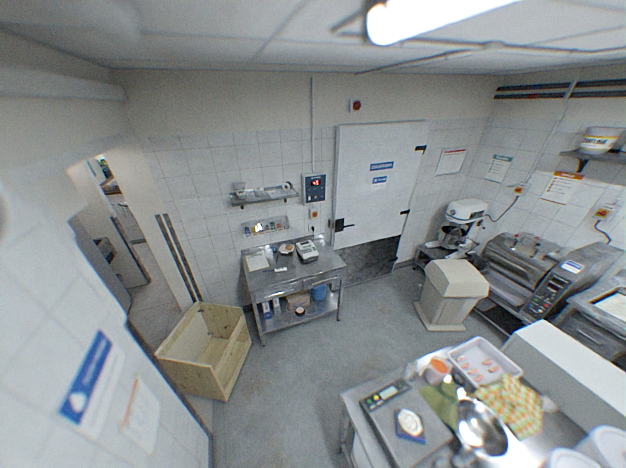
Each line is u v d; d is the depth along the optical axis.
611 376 1.418
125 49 0.941
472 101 2.445
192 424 1.457
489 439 1.052
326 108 1.951
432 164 2.708
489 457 0.975
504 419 1.108
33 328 0.573
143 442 0.907
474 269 2.332
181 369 1.798
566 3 0.578
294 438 1.782
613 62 1.666
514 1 0.565
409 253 3.475
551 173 2.241
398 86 2.074
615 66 1.765
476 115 2.562
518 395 1.196
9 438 0.472
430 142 2.529
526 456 1.011
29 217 0.630
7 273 0.540
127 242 2.981
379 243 2.970
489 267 2.853
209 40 0.840
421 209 3.053
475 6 0.355
